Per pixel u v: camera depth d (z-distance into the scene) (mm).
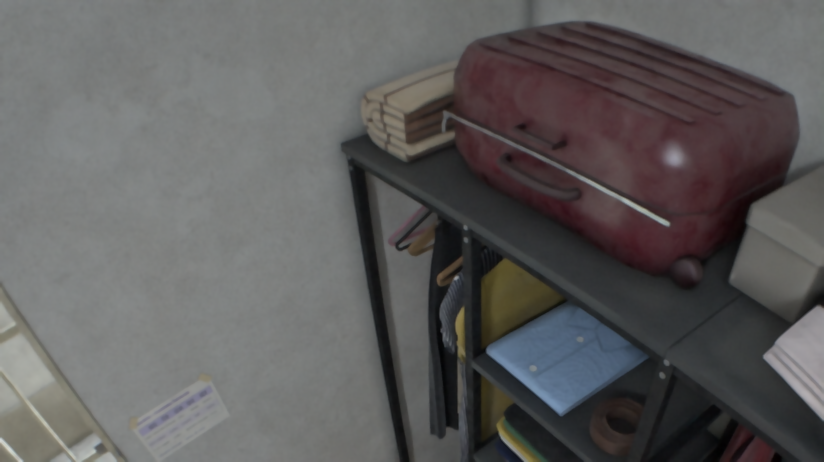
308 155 1061
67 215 805
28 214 756
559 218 863
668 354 730
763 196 800
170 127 839
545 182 794
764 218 701
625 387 1134
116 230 885
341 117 1052
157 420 1202
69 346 948
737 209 764
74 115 716
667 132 645
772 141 714
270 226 1109
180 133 858
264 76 891
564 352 1148
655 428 865
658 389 796
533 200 880
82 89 699
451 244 1220
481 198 934
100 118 748
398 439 1854
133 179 851
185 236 990
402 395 1790
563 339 1174
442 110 981
